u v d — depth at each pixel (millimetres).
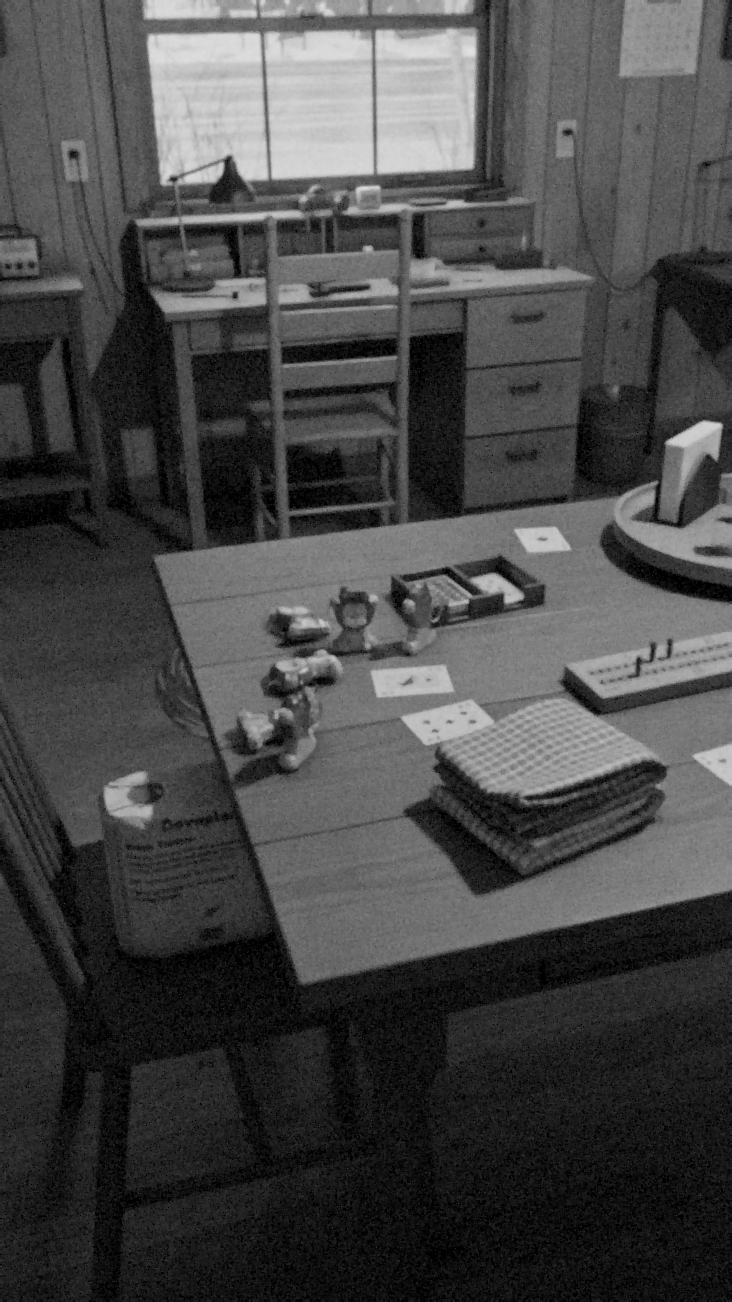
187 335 3296
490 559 1604
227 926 1383
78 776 2553
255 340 3356
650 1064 1808
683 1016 1894
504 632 1464
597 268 4124
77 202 3624
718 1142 1681
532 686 1340
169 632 3174
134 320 3823
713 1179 1627
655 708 1292
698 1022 1882
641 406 4010
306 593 1582
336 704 1313
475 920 986
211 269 3668
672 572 1561
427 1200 1172
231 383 4001
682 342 4419
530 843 1030
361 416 3401
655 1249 1536
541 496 3821
